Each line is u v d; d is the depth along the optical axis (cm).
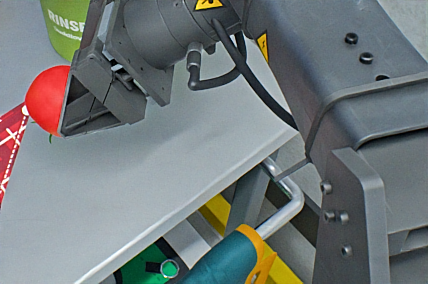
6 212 64.7
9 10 80.9
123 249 62.5
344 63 30.8
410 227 25.6
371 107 28.3
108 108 52.5
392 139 28.8
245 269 67.9
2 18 80.1
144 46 51.7
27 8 81.1
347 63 30.8
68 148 69.1
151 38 51.3
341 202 26.6
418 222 25.7
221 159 68.5
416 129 29.1
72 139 69.8
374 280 25.1
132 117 52.8
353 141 27.3
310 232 130.3
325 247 29.1
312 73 30.7
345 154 26.4
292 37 32.6
